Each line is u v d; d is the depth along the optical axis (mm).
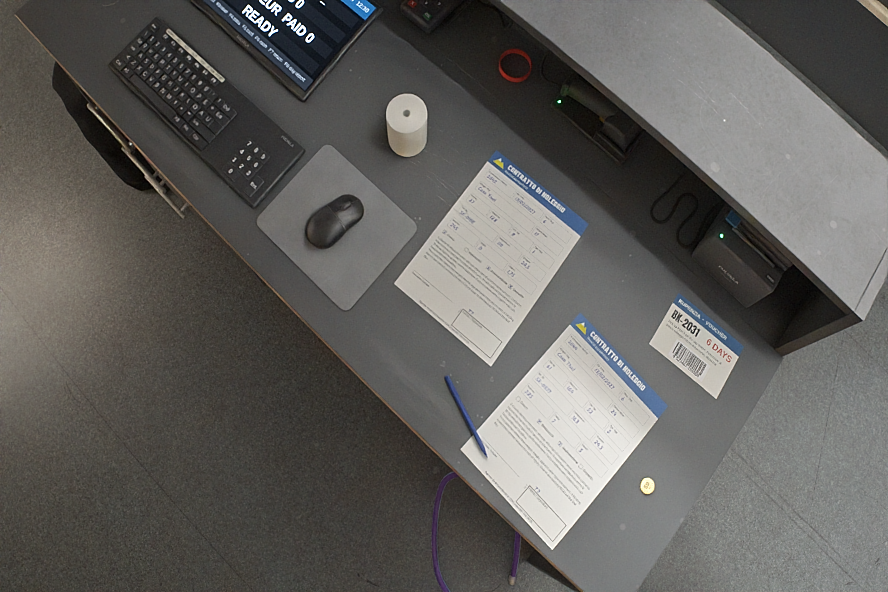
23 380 1893
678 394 1092
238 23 1213
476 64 1231
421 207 1154
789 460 1940
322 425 1909
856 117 2244
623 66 968
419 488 1877
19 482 1817
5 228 2013
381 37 1238
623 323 1118
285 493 1856
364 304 1107
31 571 1756
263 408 1913
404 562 1824
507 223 1152
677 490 1052
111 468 1845
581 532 1030
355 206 1117
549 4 990
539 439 1063
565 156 1191
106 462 1848
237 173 1135
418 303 1110
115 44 1215
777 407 1980
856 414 1984
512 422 1068
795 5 2112
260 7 1215
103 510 1813
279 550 1815
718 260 1090
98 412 1883
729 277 1100
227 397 1915
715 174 930
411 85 1214
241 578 1790
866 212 929
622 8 995
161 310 1970
